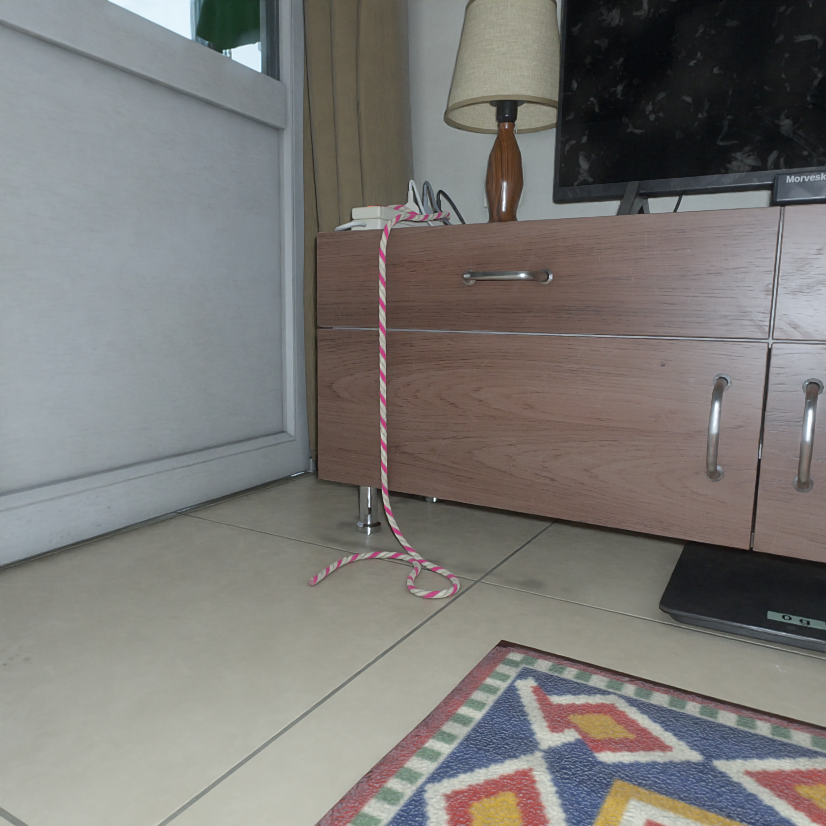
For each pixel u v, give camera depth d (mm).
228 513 1276
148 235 1179
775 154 926
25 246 991
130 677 701
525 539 1155
